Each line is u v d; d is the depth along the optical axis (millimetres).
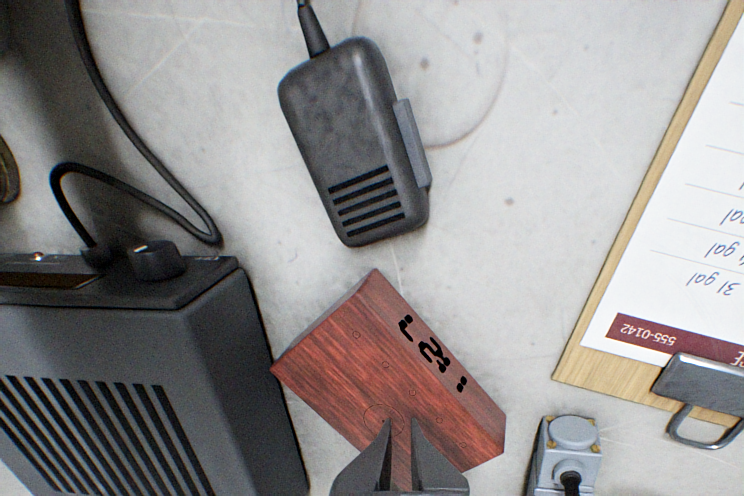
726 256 251
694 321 276
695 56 207
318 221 285
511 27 211
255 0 223
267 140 261
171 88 253
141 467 343
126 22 238
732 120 214
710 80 207
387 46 224
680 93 215
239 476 327
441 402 301
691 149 224
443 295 301
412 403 306
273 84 243
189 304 257
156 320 252
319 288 314
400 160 231
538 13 207
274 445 363
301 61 234
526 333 307
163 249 259
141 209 301
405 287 302
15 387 310
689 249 252
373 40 224
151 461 336
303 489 425
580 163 240
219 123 260
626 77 215
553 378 321
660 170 233
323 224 285
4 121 282
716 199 235
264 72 240
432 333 315
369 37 223
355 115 219
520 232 267
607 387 318
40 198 310
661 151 228
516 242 271
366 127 222
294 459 401
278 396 364
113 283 266
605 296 277
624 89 218
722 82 207
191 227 290
